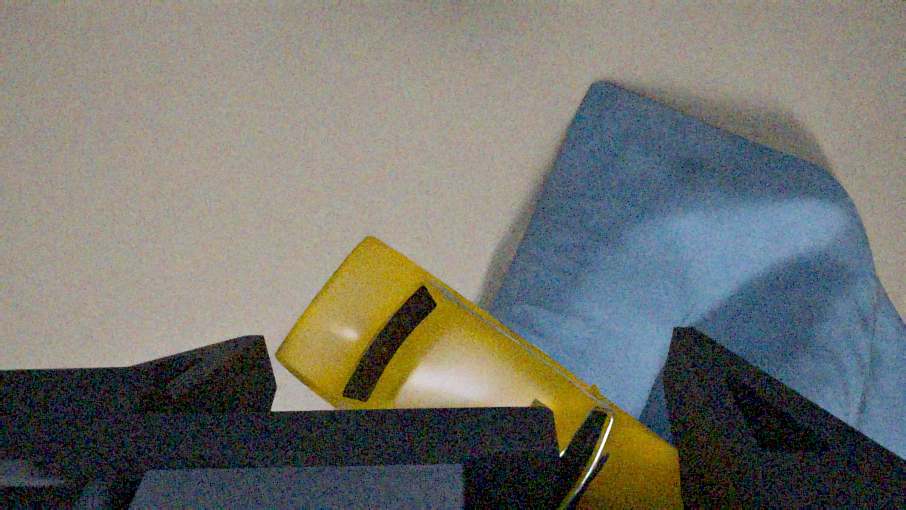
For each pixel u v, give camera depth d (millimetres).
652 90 337
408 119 316
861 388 262
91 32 312
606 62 339
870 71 356
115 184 290
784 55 353
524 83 330
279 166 301
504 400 125
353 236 294
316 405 269
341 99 316
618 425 136
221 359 120
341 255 291
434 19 336
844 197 299
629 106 319
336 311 140
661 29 350
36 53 306
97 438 83
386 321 139
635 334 246
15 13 311
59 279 274
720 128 320
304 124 309
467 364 126
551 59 336
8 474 82
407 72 324
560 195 295
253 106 309
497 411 84
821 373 252
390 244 295
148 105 304
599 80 335
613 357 241
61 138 294
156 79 308
